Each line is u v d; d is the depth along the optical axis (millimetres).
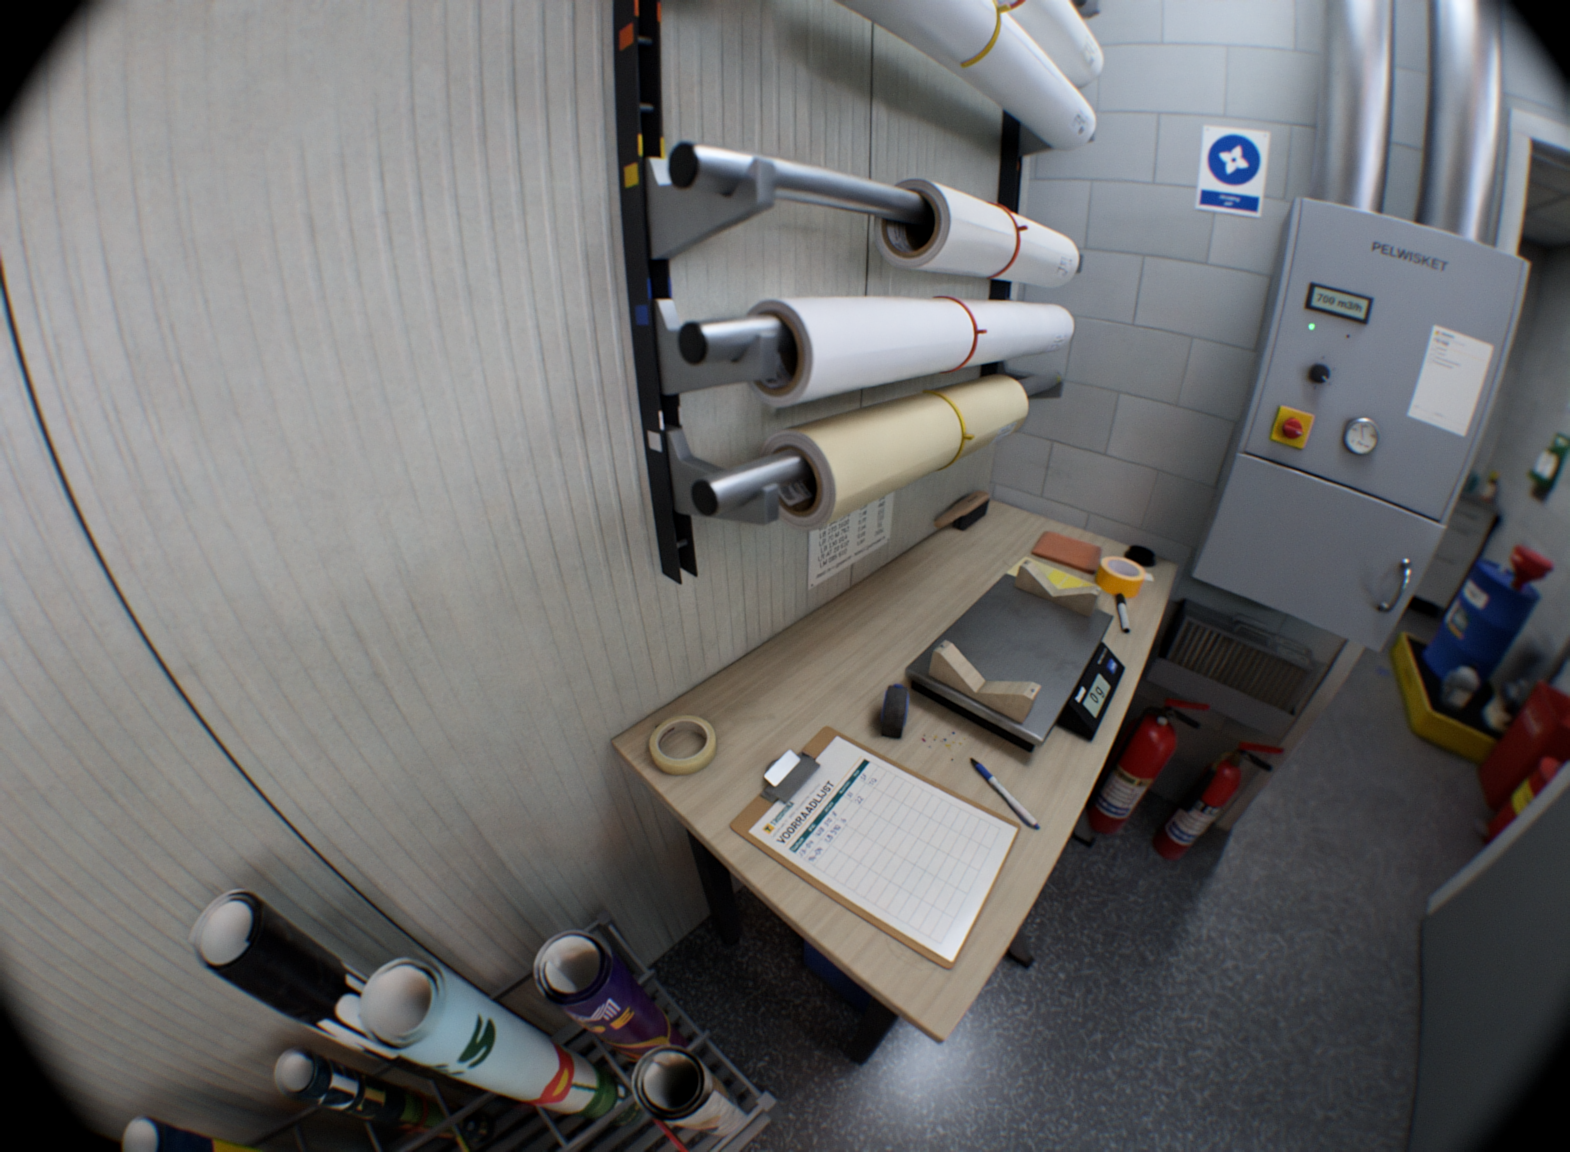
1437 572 2157
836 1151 756
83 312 178
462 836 616
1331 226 569
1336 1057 671
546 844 742
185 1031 307
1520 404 1625
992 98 649
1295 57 580
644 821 911
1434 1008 613
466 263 408
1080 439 1339
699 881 1150
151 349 233
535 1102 454
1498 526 1780
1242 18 606
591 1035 673
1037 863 582
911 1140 768
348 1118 529
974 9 436
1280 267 708
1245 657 1137
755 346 449
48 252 138
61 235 142
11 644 176
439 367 429
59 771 216
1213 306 970
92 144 131
